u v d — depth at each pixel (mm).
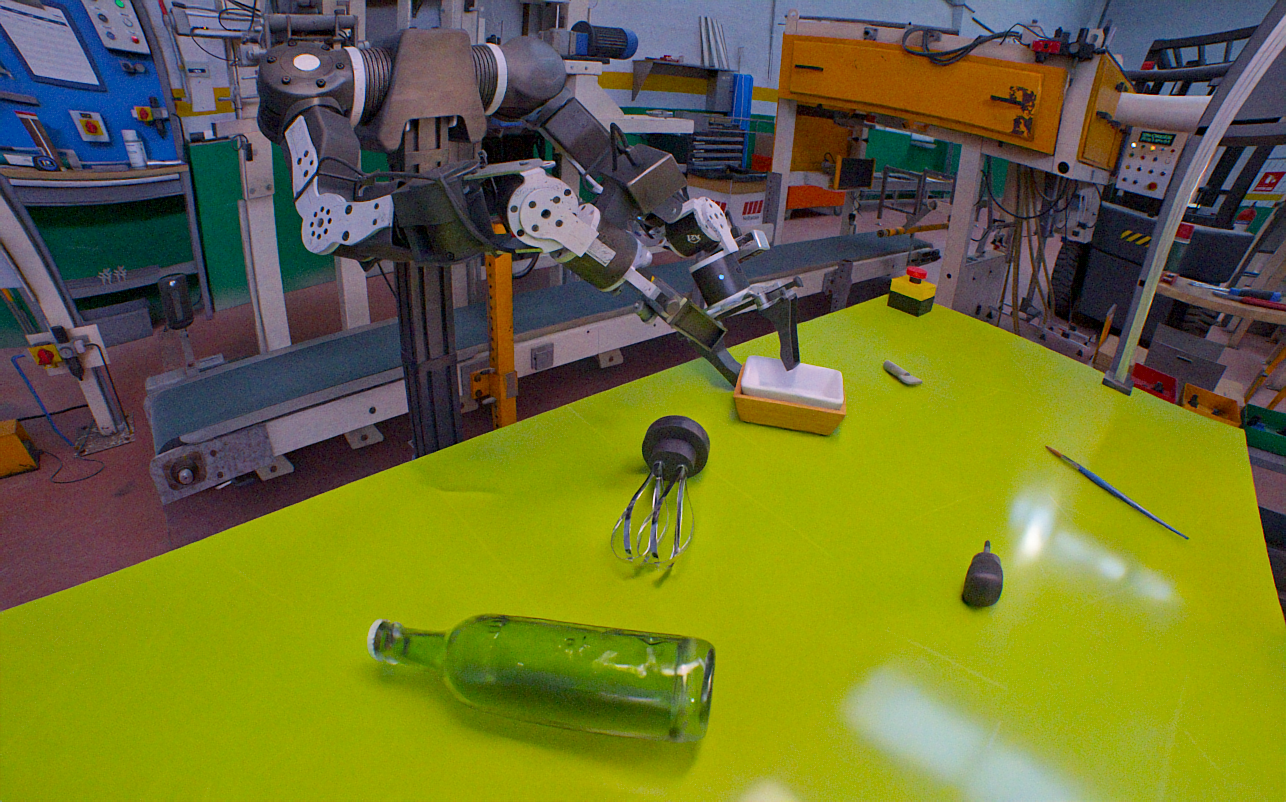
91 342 1787
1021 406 807
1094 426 770
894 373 853
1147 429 776
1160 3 12334
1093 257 3613
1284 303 1351
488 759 335
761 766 343
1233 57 11807
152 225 2821
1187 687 375
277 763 302
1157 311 3359
